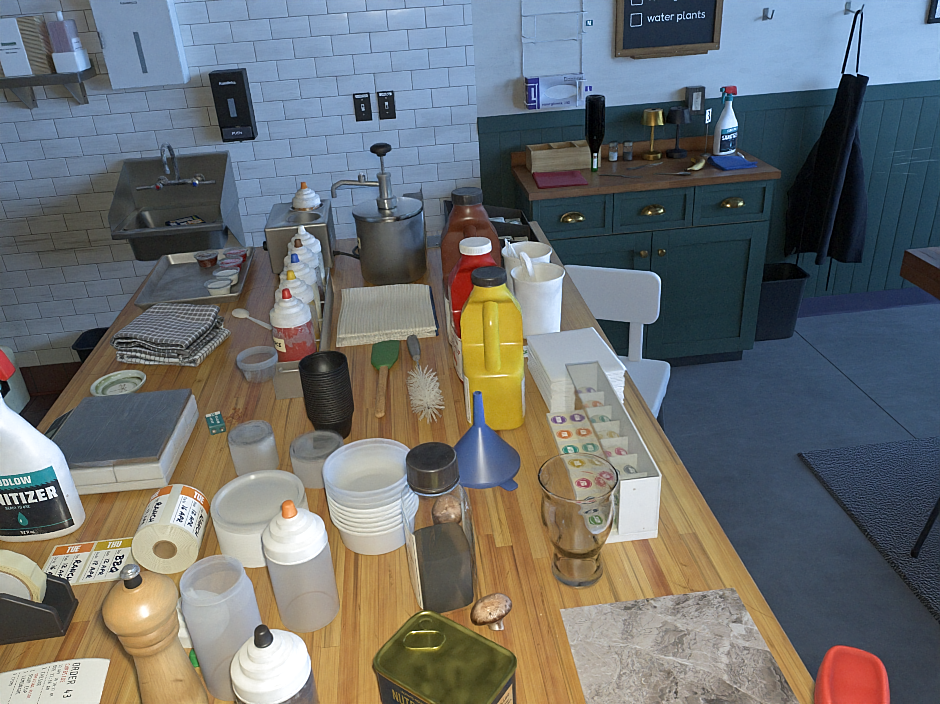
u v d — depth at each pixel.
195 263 1.996
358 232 1.750
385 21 3.060
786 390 3.267
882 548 2.387
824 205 3.560
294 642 0.702
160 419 1.184
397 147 3.290
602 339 1.332
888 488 2.639
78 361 3.587
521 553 0.965
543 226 3.075
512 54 3.168
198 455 1.204
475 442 1.094
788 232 3.652
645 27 3.163
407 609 0.893
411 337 1.491
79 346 3.390
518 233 1.949
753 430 3.018
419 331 1.526
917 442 2.863
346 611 0.896
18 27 2.808
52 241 3.321
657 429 1.191
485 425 1.101
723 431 3.025
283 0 2.989
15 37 2.821
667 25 3.169
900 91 3.397
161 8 2.858
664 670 0.795
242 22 3.009
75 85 3.010
